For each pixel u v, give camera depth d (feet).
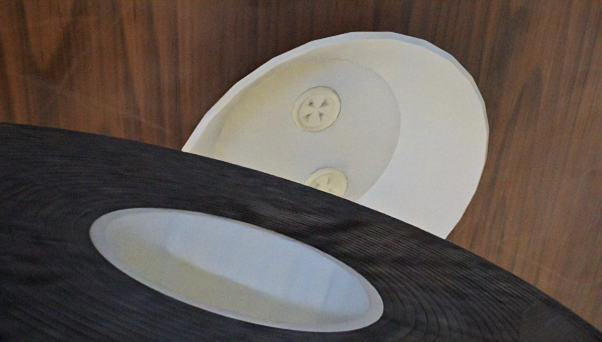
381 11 0.895
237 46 0.853
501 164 1.081
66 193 0.301
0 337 0.193
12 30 0.761
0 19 0.752
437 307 0.303
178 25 0.818
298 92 0.889
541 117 1.064
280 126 0.903
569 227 1.197
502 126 1.047
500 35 0.971
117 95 0.832
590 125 1.104
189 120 0.877
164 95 0.851
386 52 0.848
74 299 0.222
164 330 0.221
